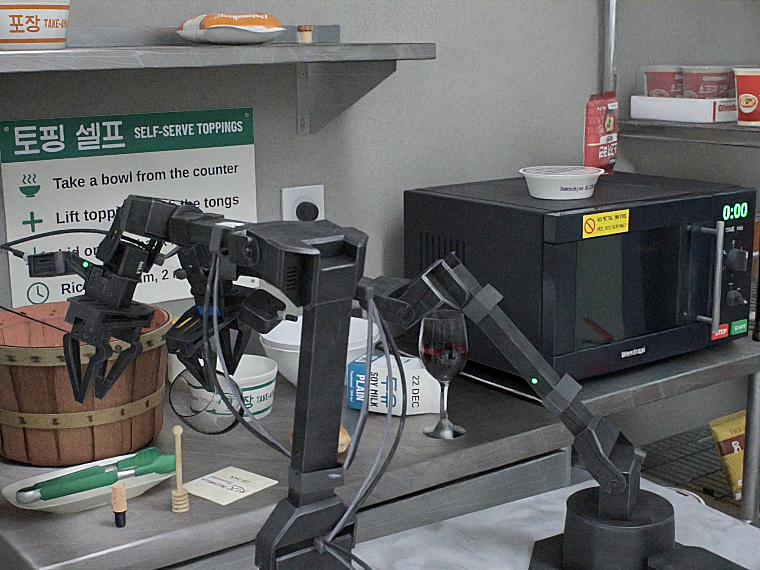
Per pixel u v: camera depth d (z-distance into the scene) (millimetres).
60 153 1828
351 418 1792
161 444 1689
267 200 2069
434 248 2089
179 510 1446
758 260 2213
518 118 2389
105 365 1361
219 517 1431
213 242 1147
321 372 1060
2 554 1389
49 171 1822
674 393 1994
